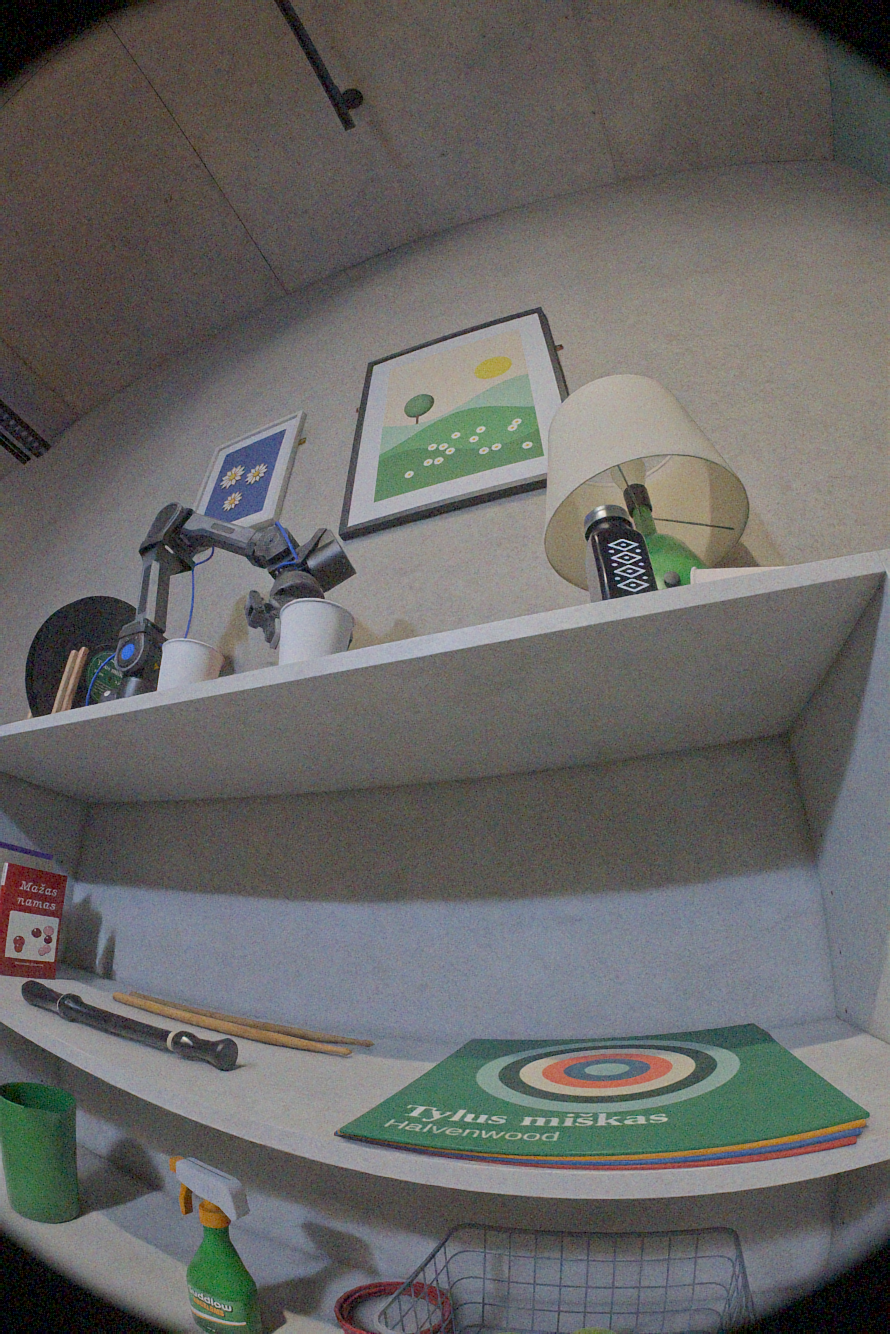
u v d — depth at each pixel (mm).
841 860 420
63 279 1733
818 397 798
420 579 918
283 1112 293
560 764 645
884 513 660
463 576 887
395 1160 237
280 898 707
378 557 981
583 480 542
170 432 1706
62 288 1771
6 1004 401
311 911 682
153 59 992
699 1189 180
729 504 620
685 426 548
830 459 735
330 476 1166
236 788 760
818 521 697
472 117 1368
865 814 364
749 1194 345
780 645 380
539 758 620
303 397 1417
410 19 1018
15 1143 373
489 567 876
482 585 864
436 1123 268
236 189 1552
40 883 642
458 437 1046
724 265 1082
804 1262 268
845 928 406
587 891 577
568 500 761
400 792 721
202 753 607
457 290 1435
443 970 589
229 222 1675
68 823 886
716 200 1285
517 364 1104
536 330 1151
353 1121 266
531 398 1028
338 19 996
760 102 1153
